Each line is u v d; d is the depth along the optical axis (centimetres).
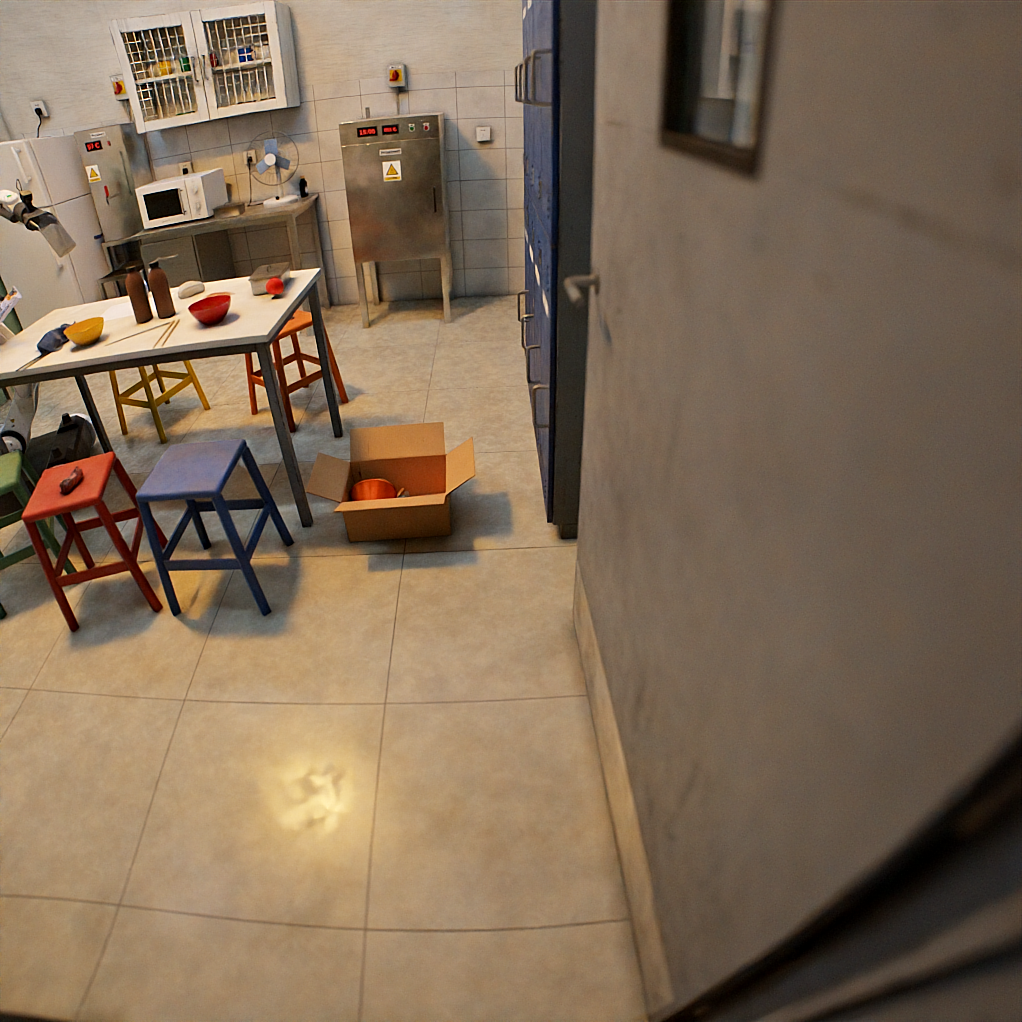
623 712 113.0
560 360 166.4
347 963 102.6
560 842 125.6
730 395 56.0
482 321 369.4
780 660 48.5
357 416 276.6
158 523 216.0
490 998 98.1
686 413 69.0
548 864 121.5
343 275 392.6
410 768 140.6
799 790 44.4
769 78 38.9
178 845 119.8
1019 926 24.7
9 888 106.7
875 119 28.4
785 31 35.3
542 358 191.6
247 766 138.7
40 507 150.2
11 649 162.9
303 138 332.4
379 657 167.8
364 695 157.5
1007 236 21.2
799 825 43.9
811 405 41.3
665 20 56.7
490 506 221.8
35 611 177.0
